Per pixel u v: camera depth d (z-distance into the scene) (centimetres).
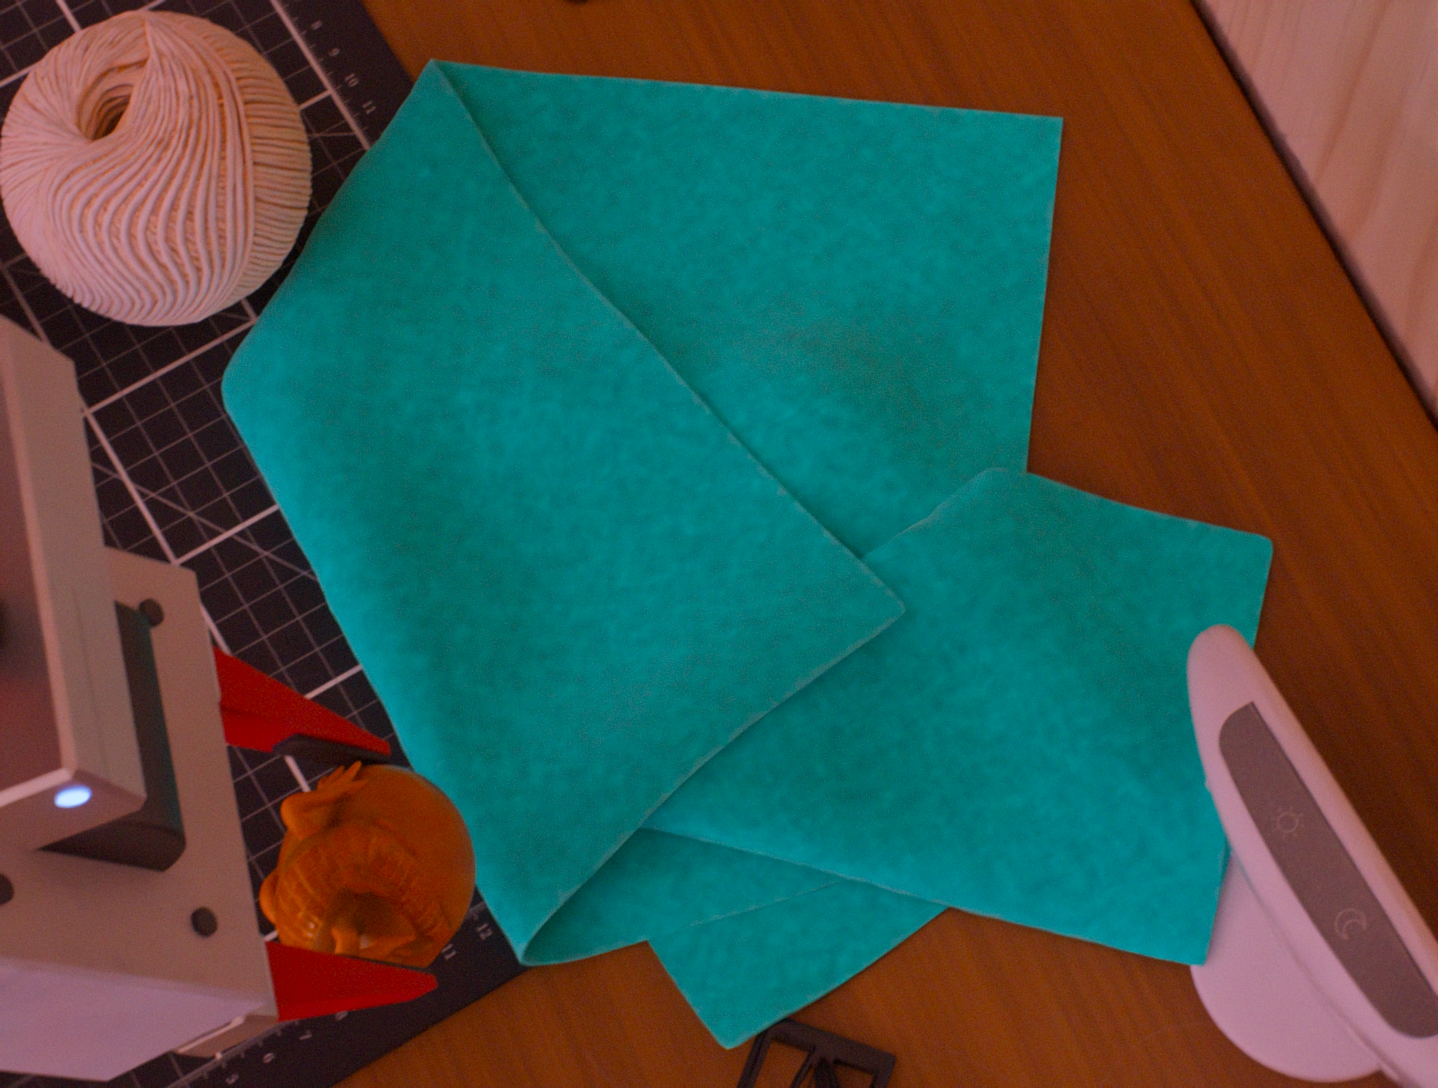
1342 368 86.8
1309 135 87.6
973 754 82.3
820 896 81.9
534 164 89.6
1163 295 87.8
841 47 90.9
